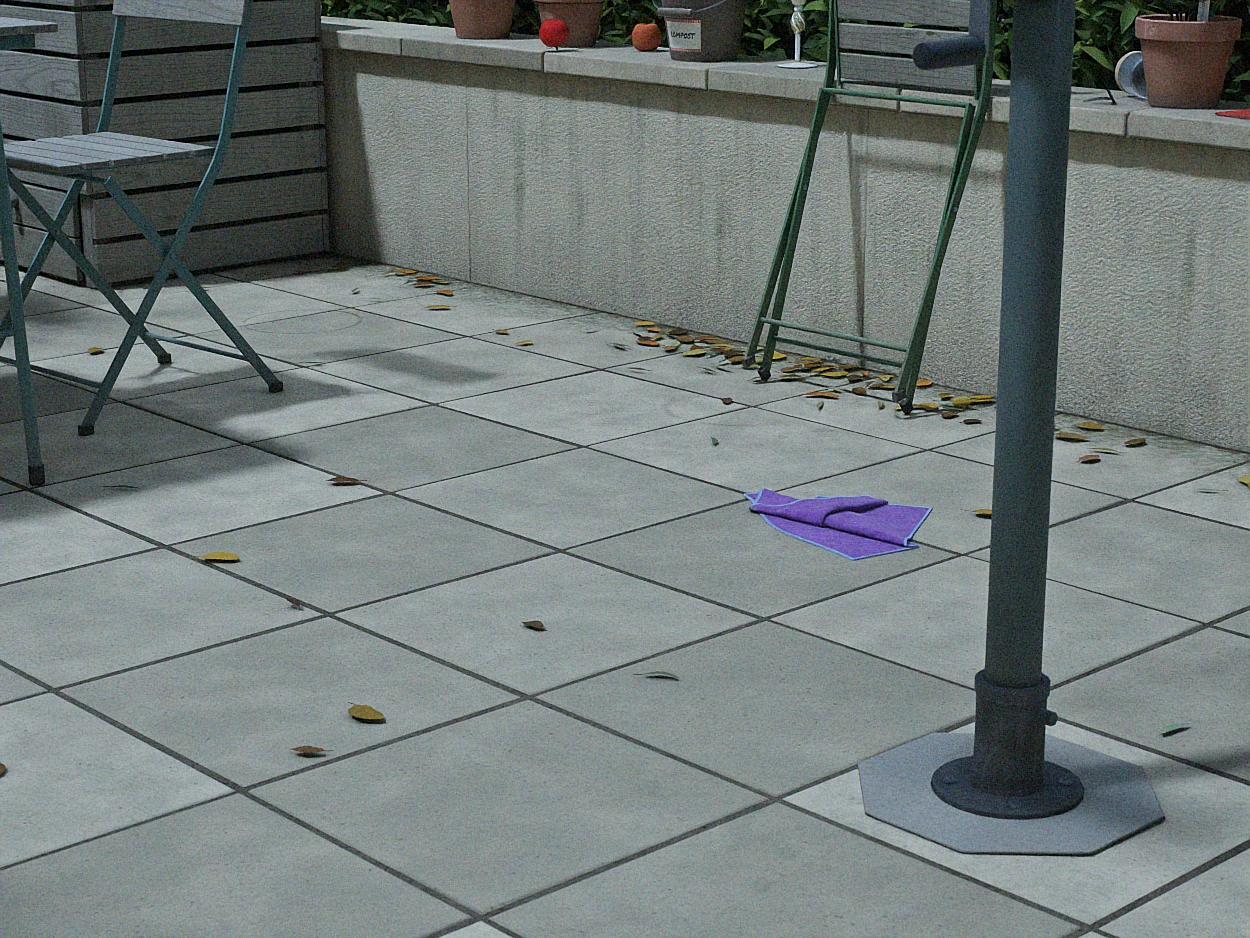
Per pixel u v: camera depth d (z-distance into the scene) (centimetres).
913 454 378.1
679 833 234.3
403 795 243.4
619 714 265.7
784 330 451.0
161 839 232.6
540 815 238.4
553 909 217.5
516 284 510.4
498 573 316.9
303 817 237.9
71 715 265.9
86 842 232.6
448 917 215.9
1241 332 373.5
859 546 328.1
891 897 219.8
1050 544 329.2
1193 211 375.9
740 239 455.3
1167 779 247.4
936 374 423.9
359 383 428.0
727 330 463.0
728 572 317.2
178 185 525.6
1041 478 231.5
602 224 485.2
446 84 515.5
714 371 433.3
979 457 375.6
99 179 386.1
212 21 402.3
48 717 265.3
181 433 391.4
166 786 245.9
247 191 536.8
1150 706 268.0
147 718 265.0
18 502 351.2
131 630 294.5
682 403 411.4
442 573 317.1
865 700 269.9
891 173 422.8
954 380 420.9
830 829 235.0
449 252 526.3
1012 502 232.1
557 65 481.8
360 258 551.8
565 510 346.6
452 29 540.9
